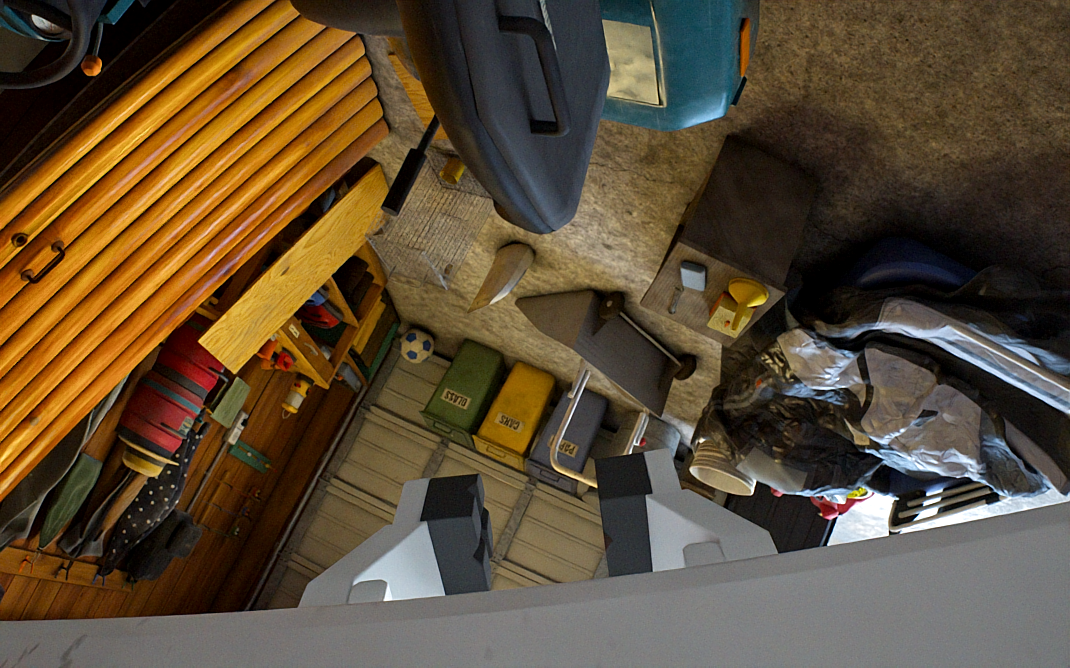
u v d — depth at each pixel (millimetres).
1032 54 1391
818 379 2092
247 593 4658
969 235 1948
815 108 1813
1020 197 1741
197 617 102
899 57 1562
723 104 1074
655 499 130
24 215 1744
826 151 1929
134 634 99
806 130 1895
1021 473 2151
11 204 1682
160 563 3553
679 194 2394
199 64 1903
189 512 3949
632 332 3382
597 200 2635
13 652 96
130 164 1923
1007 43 1399
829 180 2022
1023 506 3307
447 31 539
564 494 4847
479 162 668
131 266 2166
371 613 99
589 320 3222
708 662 83
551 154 736
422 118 2620
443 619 96
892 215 2027
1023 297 1607
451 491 142
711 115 1097
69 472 2789
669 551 130
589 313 3227
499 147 656
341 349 4147
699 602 92
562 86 619
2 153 2039
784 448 2531
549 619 93
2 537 2517
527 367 4567
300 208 2662
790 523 3880
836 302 1894
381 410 5041
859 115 1766
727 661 83
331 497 4862
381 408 5079
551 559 4731
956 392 2029
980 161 1707
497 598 99
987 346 1700
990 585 86
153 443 2852
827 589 91
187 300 2484
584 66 799
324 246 3122
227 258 2526
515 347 4403
